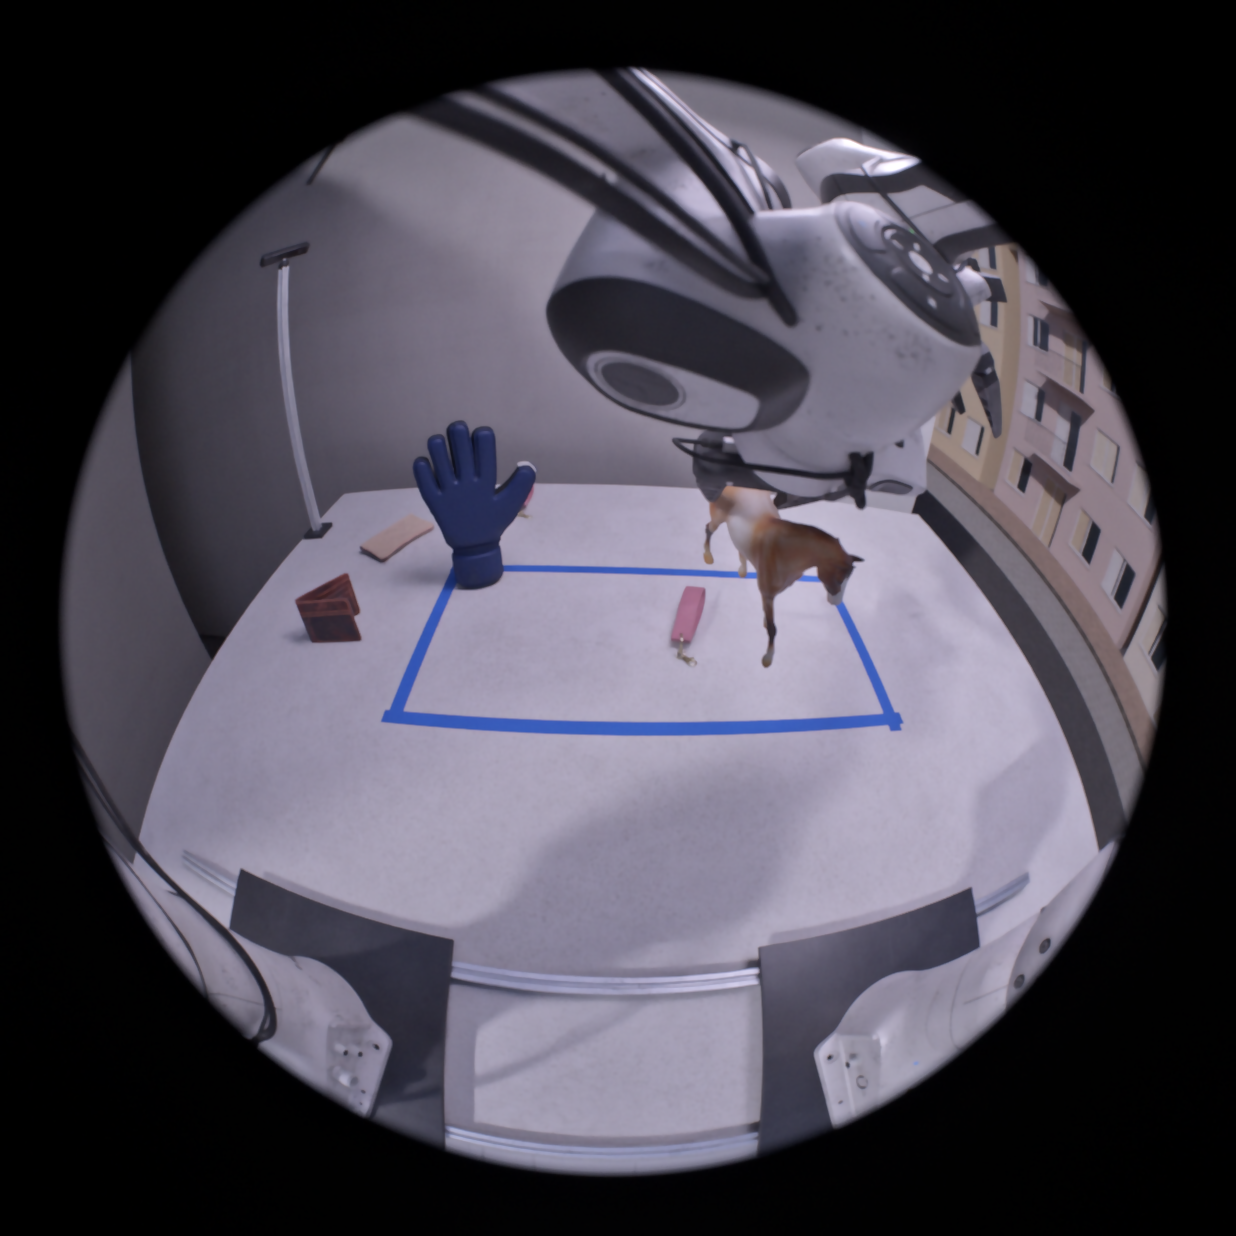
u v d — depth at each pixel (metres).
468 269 0.908
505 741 0.585
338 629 0.691
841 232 0.093
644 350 0.147
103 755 0.649
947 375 0.113
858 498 0.215
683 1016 0.328
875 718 0.615
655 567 0.884
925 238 0.133
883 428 0.159
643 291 0.133
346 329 0.973
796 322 0.126
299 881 0.397
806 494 0.261
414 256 0.859
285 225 0.650
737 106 0.498
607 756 0.574
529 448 1.253
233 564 1.475
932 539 1.053
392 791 0.515
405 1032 0.268
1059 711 1.471
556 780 0.546
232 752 0.515
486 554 0.782
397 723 0.594
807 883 0.438
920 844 0.454
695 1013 0.330
